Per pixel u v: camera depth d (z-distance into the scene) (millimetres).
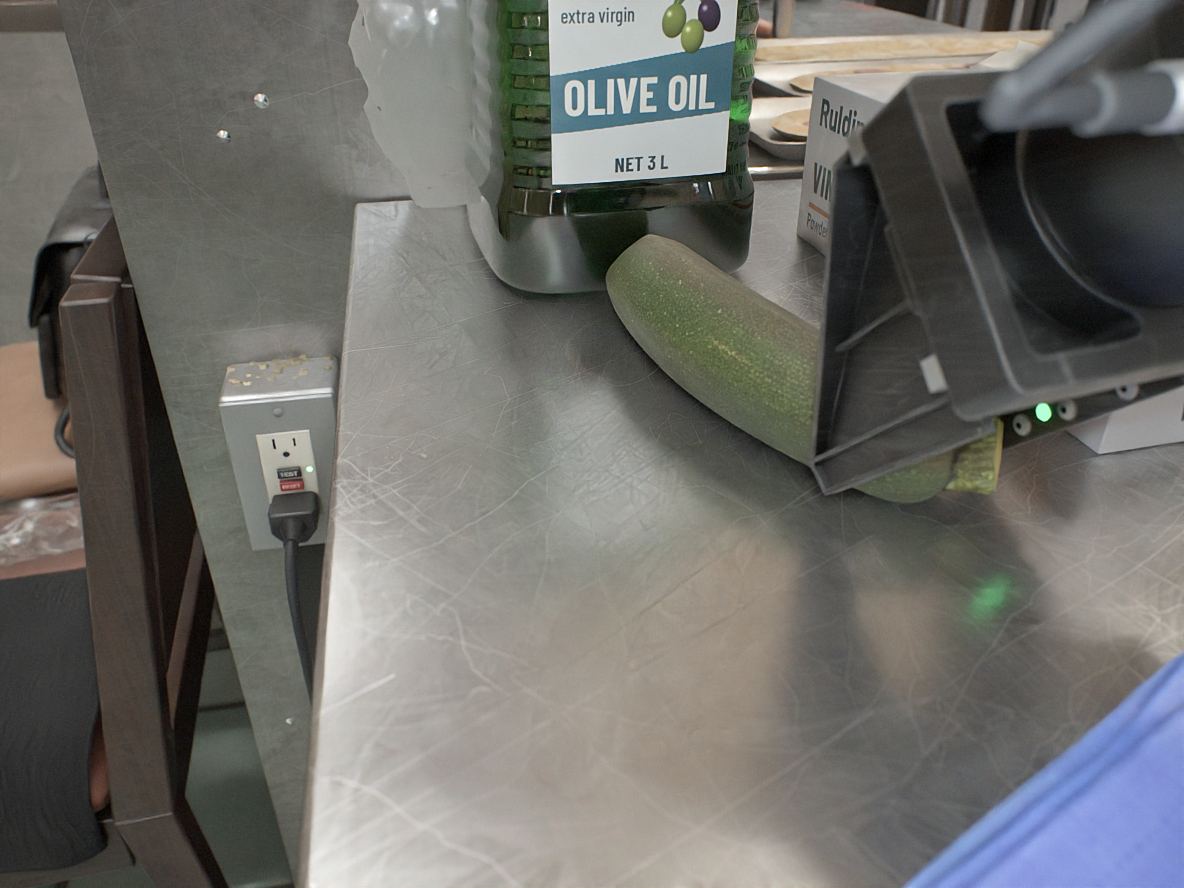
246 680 760
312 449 602
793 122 724
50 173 1772
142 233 568
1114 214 181
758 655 236
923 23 1348
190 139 547
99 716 808
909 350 239
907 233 202
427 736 213
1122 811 172
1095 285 195
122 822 770
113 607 665
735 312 317
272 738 797
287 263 595
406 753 209
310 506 598
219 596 713
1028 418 279
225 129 548
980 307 186
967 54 990
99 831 765
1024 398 186
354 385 364
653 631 243
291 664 760
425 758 208
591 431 333
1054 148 190
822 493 299
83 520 626
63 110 1723
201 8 515
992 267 188
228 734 1379
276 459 599
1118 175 177
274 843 1221
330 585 260
